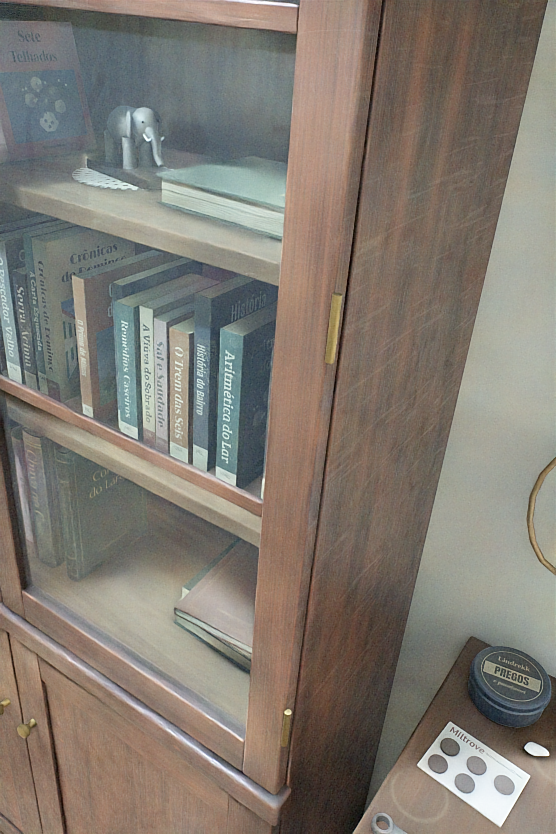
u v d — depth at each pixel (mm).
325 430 542
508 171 698
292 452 553
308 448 542
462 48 511
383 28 413
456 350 758
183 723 817
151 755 895
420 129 499
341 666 805
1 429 805
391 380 623
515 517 865
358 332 529
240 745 766
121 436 674
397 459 716
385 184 482
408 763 793
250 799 781
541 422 798
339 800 1046
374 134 446
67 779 1103
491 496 873
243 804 811
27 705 1062
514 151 704
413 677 1073
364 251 491
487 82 573
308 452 544
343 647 785
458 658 926
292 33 424
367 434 619
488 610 943
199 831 914
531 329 764
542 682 855
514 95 637
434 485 878
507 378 801
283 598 628
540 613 899
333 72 416
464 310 733
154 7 470
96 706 930
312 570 625
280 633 650
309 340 502
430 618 1007
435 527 940
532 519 804
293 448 551
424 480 831
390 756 1176
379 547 769
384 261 524
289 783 790
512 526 872
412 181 517
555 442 798
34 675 1004
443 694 876
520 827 739
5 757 1226
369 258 501
